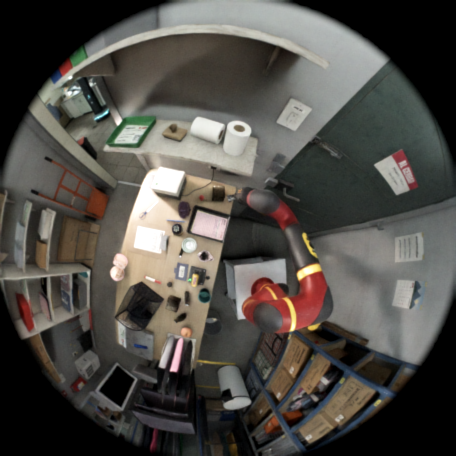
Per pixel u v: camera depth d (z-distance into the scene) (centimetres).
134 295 76.1
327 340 85.9
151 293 79.2
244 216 167.2
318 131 36.3
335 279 121.1
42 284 45.5
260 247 179.4
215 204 94.9
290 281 179.8
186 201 92.0
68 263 101.5
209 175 90.8
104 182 132.6
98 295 130.4
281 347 113.8
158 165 86.4
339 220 104.0
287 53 13.0
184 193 92.5
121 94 26.8
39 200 45.6
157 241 84.6
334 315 103.0
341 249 124.3
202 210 92.5
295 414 42.3
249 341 157.8
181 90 30.8
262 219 163.6
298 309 29.6
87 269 123.4
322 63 6.4
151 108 38.1
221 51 16.0
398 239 55.8
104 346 113.3
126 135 40.6
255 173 77.1
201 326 81.2
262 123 42.0
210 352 146.8
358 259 97.8
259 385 100.0
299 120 34.4
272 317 29.6
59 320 52.2
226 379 115.7
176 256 85.9
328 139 37.9
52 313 44.7
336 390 28.1
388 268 61.1
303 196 87.4
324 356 57.7
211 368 141.5
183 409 65.6
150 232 84.6
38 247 44.7
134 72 18.7
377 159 31.7
